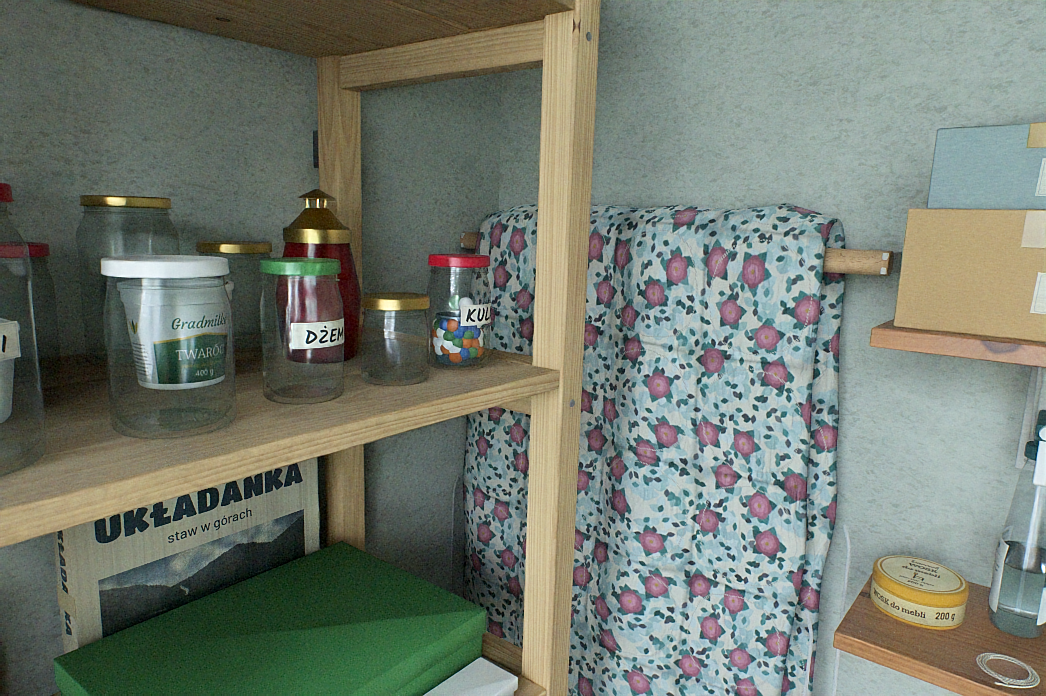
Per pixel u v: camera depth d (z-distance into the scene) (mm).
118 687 691
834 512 929
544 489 794
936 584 808
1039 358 639
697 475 951
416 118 1125
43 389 614
